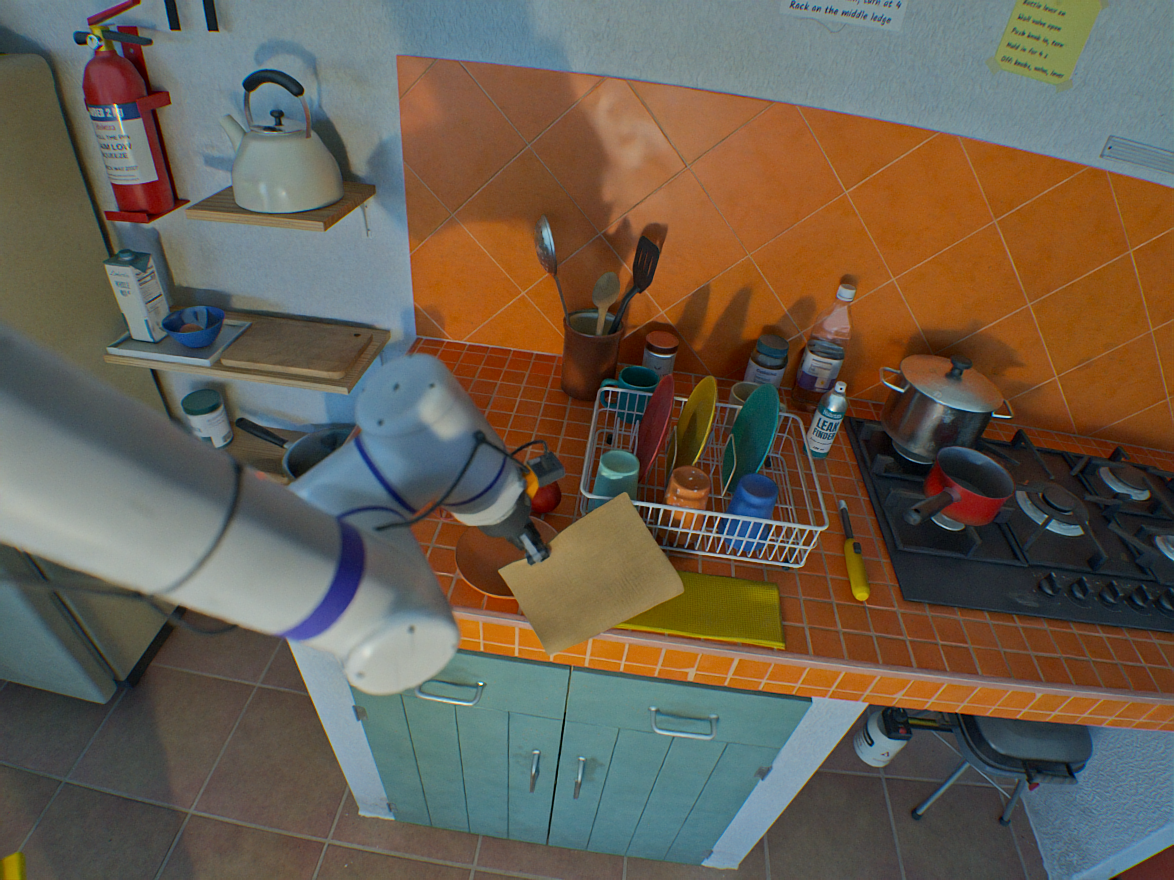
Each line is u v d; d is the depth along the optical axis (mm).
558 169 1167
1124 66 943
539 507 997
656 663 891
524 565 863
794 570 990
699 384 1090
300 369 1255
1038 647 911
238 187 1038
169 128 1178
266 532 381
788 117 1067
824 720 979
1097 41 927
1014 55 962
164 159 1217
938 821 1577
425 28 1038
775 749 1011
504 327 1396
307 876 1342
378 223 1277
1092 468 1250
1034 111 1012
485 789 1234
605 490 958
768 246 1220
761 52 1014
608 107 1088
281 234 1310
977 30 948
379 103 1125
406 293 1376
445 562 929
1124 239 1118
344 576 436
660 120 1094
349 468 582
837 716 968
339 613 438
